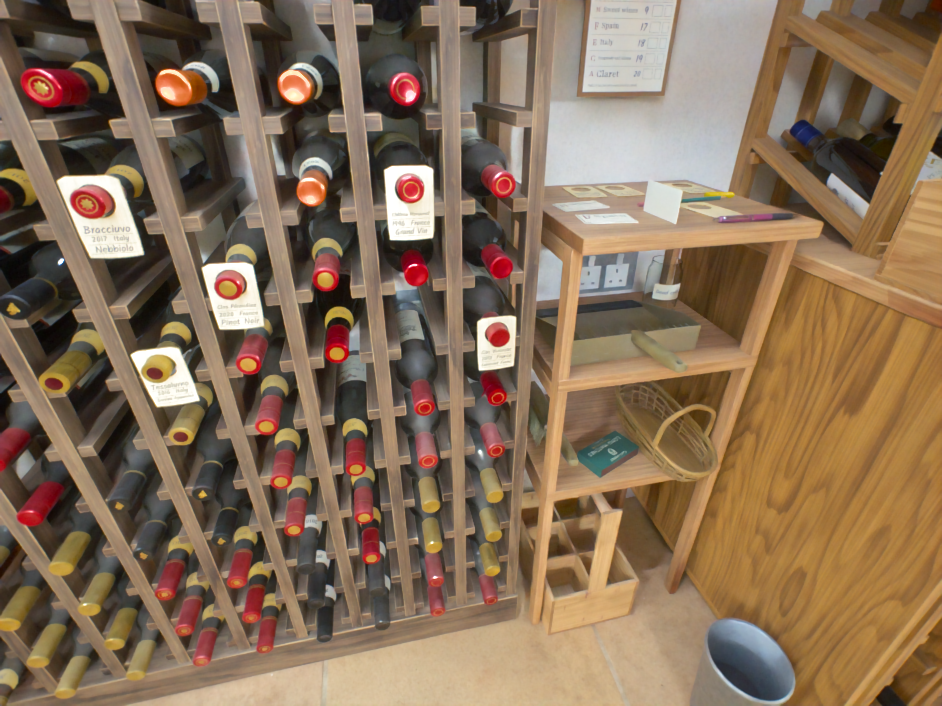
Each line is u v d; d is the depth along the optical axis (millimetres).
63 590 773
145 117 492
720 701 818
